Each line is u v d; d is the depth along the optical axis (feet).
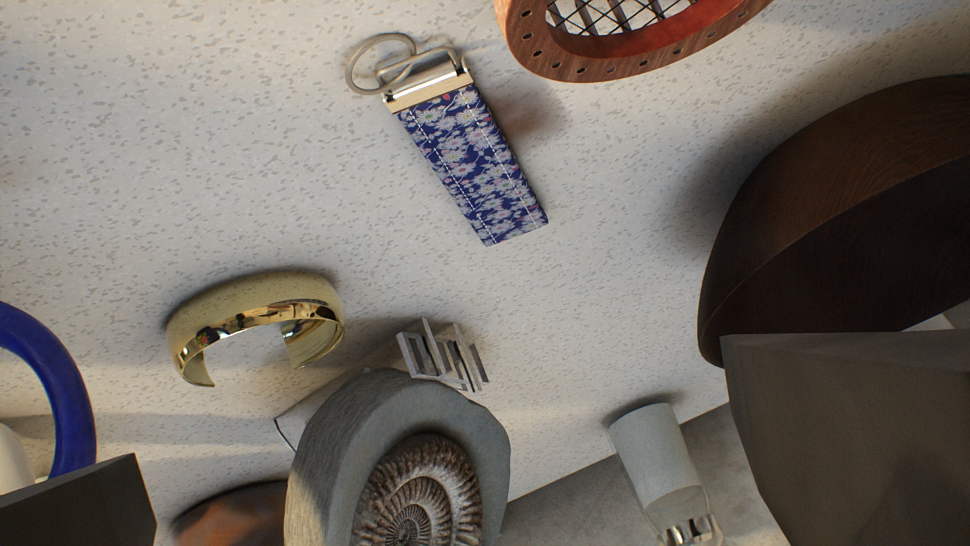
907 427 0.389
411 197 1.679
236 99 1.389
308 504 1.859
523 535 2.992
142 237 1.551
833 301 2.196
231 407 2.033
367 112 1.489
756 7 1.384
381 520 1.928
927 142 1.700
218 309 1.685
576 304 2.141
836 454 0.454
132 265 1.595
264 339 1.876
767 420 0.521
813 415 0.467
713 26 1.386
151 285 1.649
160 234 1.558
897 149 1.709
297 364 1.837
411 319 1.982
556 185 1.780
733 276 1.804
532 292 2.045
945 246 2.174
